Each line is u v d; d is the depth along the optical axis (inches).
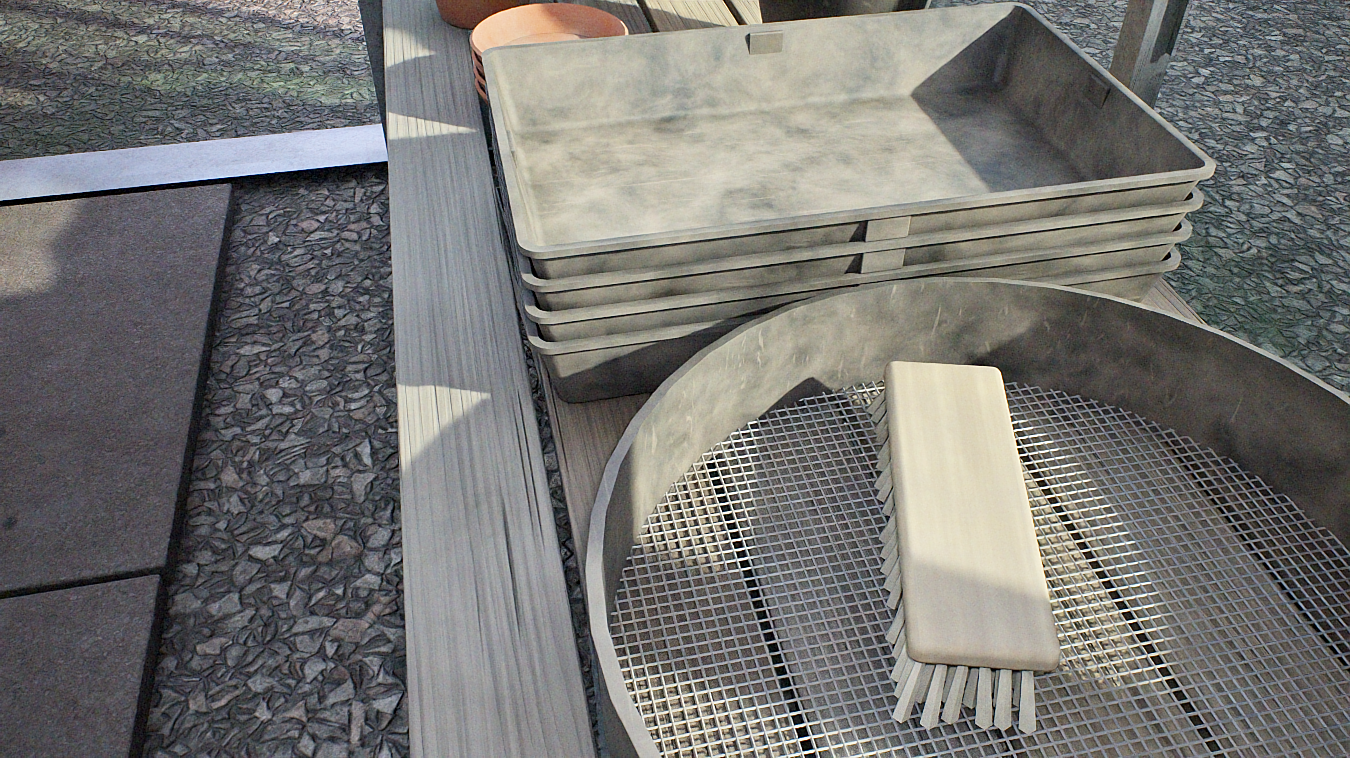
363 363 42.39
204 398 40.80
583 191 25.90
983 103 29.49
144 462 36.91
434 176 31.09
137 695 30.09
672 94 28.52
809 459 22.03
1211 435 22.17
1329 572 20.30
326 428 39.59
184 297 44.03
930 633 16.92
